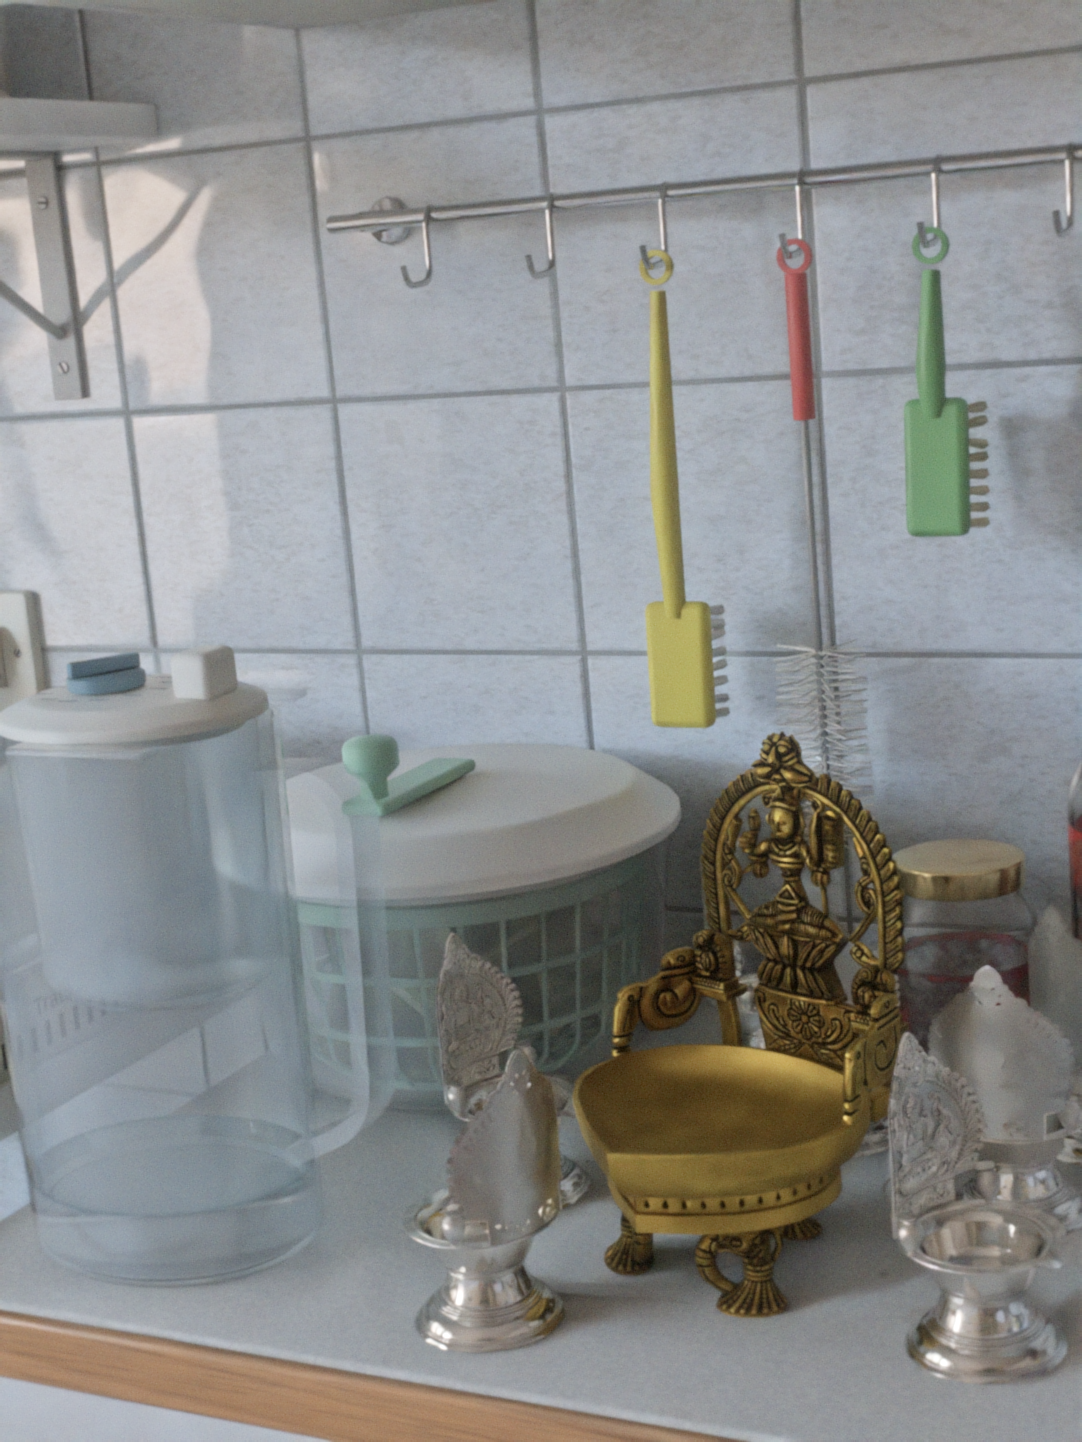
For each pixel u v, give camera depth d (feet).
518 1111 2.842
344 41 4.083
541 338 4.040
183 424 4.430
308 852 3.540
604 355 3.991
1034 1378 2.702
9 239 4.518
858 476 3.829
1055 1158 3.117
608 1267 3.090
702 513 3.973
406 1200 3.375
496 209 3.887
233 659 3.072
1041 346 3.644
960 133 3.623
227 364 4.350
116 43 4.300
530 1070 2.854
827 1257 3.071
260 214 4.242
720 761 4.065
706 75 3.793
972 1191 3.150
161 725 2.968
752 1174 2.845
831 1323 2.884
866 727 3.743
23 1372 3.107
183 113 4.269
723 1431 2.650
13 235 4.511
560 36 3.893
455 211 3.924
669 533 3.768
